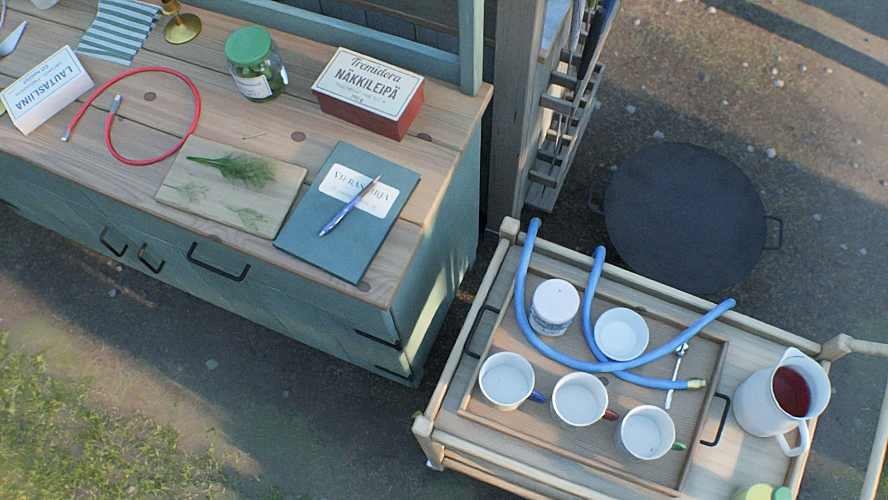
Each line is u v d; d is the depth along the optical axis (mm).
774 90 2307
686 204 1950
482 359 1225
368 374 1961
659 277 1850
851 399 1929
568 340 1266
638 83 2306
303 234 1149
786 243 2104
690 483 1181
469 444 1178
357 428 1908
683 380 1221
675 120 2257
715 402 1231
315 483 1853
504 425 1213
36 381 1939
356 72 1194
